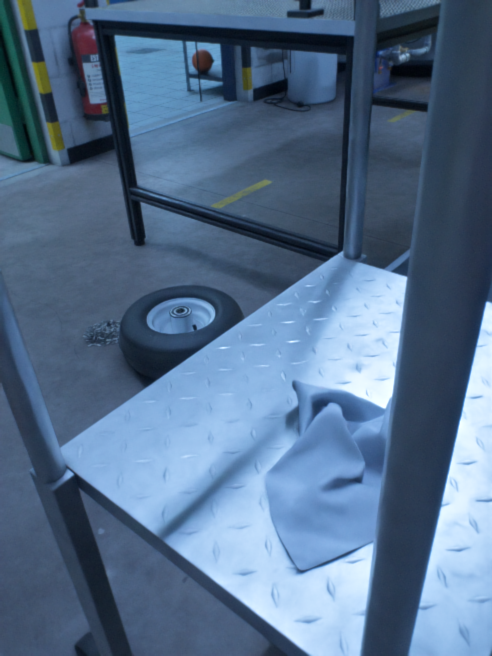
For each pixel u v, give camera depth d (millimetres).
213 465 537
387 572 243
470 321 169
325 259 1519
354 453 499
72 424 1317
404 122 3205
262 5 1491
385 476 220
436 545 457
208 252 2001
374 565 251
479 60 129
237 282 1819
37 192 2566
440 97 139
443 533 466
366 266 838
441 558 447
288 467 520
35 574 1007
